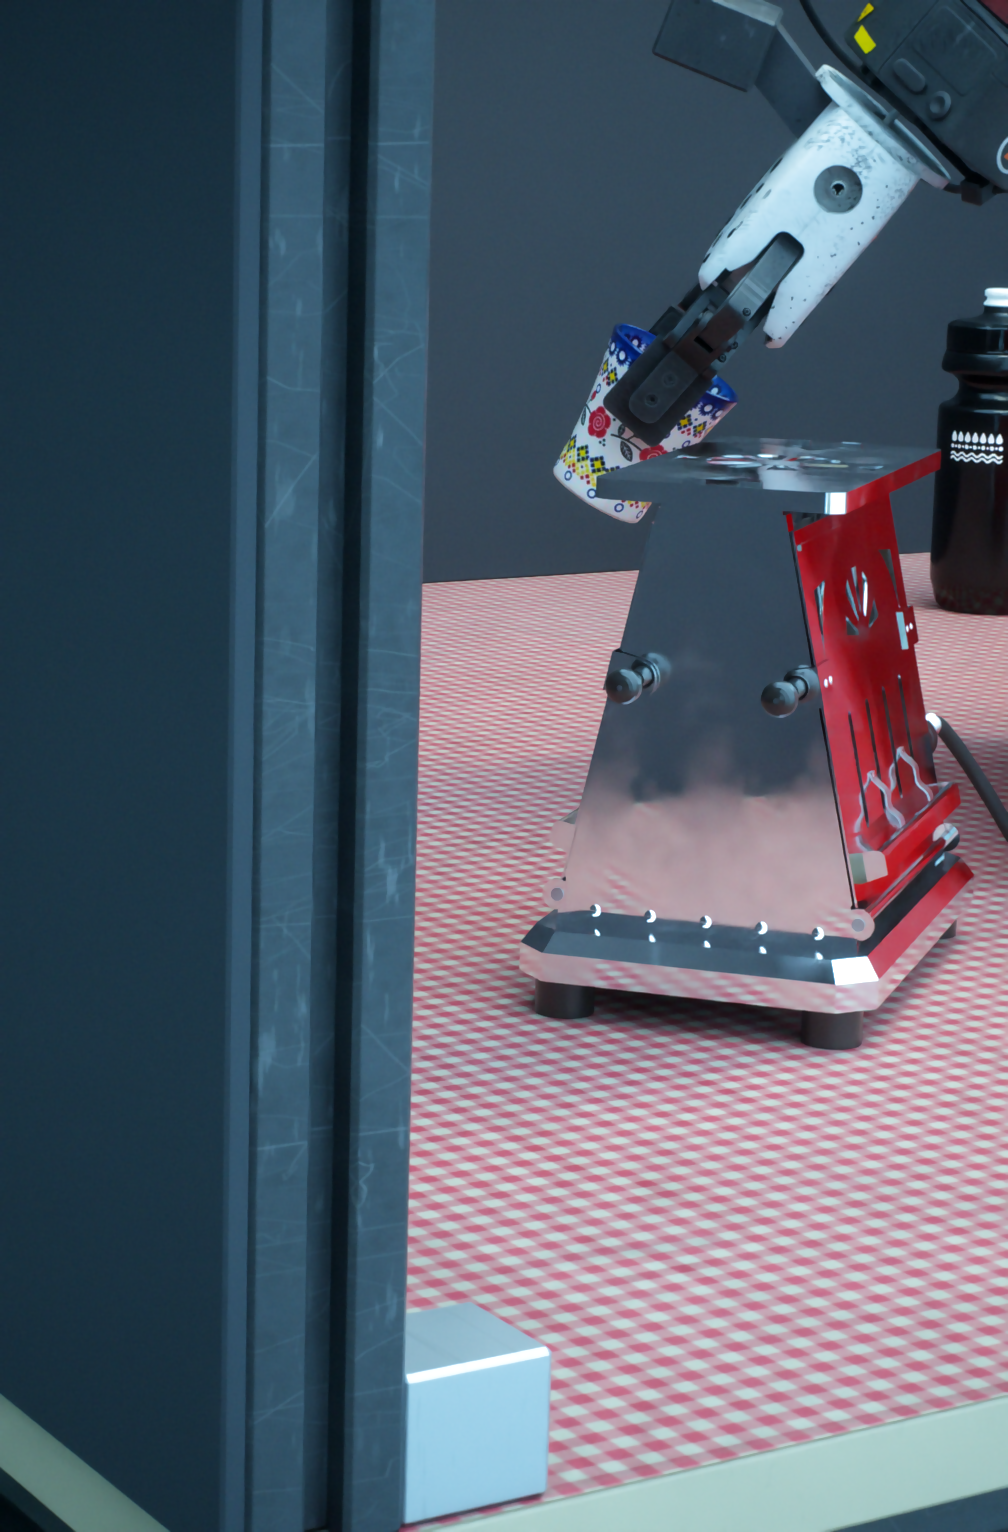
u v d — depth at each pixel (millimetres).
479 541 2238
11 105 760
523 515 2253
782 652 1149
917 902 1232
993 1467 849
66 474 751
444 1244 946
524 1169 1014
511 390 2231
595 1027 1171
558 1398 836
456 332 2200
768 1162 1027
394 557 708
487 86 2179
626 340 1504
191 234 691
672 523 1154
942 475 2145
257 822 702
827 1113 1079
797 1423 824
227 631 692
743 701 1157
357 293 697
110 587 737
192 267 692
